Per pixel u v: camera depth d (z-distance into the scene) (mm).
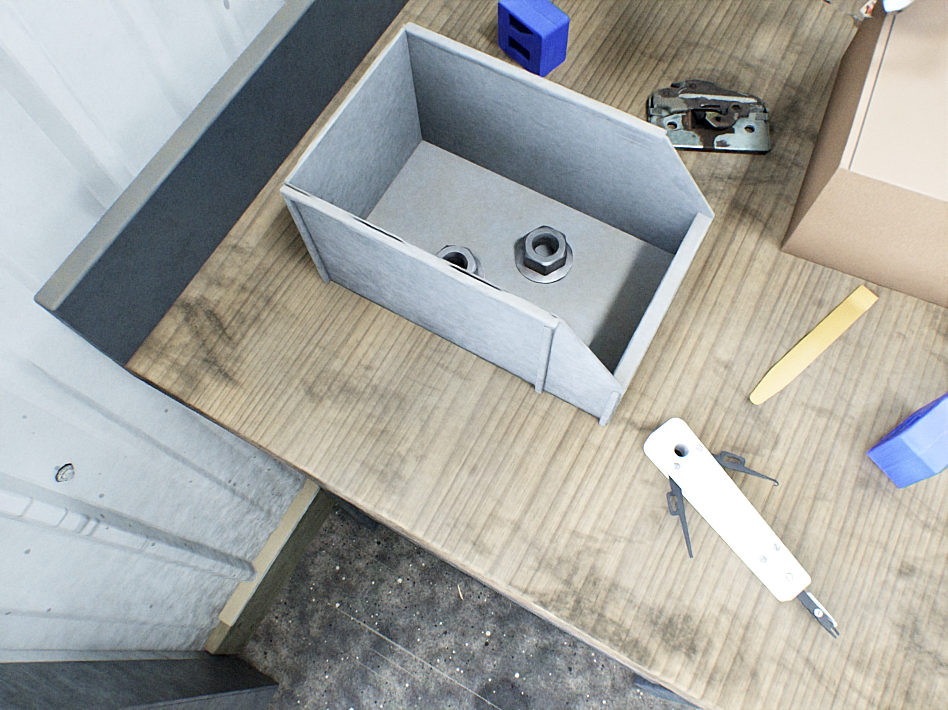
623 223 576
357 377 549
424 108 582
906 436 472
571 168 550
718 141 613
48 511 633
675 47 658
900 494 509
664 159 490
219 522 1005
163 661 976
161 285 549
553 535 504
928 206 477
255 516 1101
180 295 578
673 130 618
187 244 554
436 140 612
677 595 487
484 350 534
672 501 510
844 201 504
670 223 545
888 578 489
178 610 1015
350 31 620
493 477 519
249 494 1053
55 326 570
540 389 531
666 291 496
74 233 545
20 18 433
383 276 512
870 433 525
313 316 568
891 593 485
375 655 1272
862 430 526
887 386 537
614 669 1255
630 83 644
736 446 524
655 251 578
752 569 490
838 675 468
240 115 541
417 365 552
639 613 484
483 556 499
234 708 1080
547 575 494
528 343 479
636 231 576
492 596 1303
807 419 530
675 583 490
